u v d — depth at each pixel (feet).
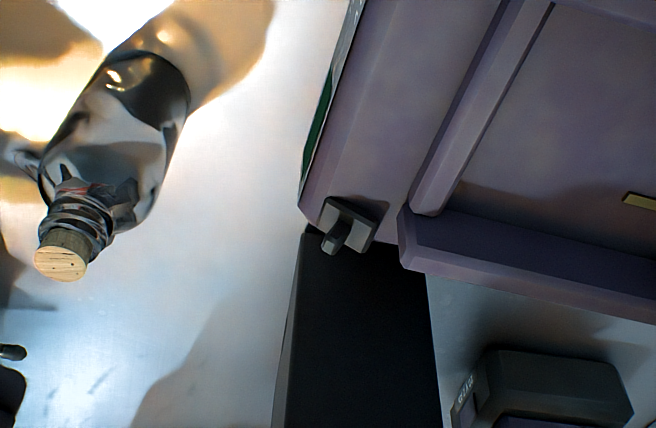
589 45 0.600
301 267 0.913
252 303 1.127
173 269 1.075
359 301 0.880
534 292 0.702
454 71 0.624
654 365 1.203
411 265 0.680
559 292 0.700
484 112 0.609
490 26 0.577
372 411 0.752
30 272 1.095
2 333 1.217
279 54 0.797
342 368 0.792
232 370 1.270
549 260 0.716
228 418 1.395
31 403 1.386
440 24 0.591
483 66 0.581
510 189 0.721
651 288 0.731
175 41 0.791
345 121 0.677
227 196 0.960
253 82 0.826
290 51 0.794
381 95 0.645
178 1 0.756
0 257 1.072
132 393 1.342
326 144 0.710
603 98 0.637
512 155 0.689
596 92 0.633
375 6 0.599
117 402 1.369
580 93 0.635
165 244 1.035
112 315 1.166
